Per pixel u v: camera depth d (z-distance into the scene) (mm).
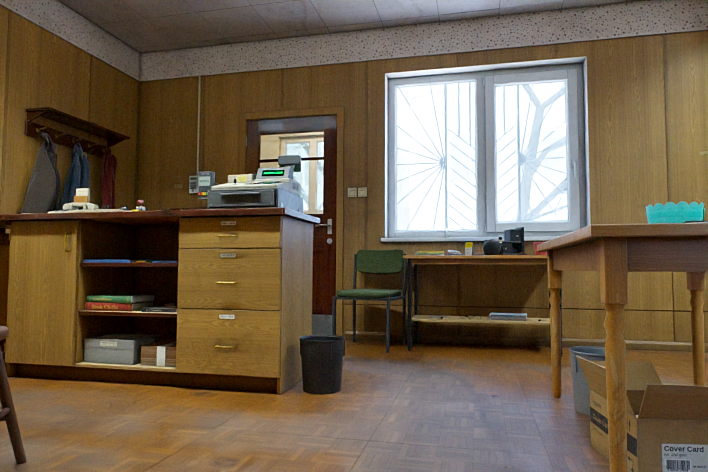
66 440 1868
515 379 2921
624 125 4129
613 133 4144
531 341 4180
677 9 4077
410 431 1986
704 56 4024
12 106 3770
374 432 1972
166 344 2842
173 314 2705
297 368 2789
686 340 3938
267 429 2004
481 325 4294
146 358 2775
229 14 4396
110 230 3100
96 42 4598
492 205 4436
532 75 4422
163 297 3261
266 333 2559
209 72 5009
